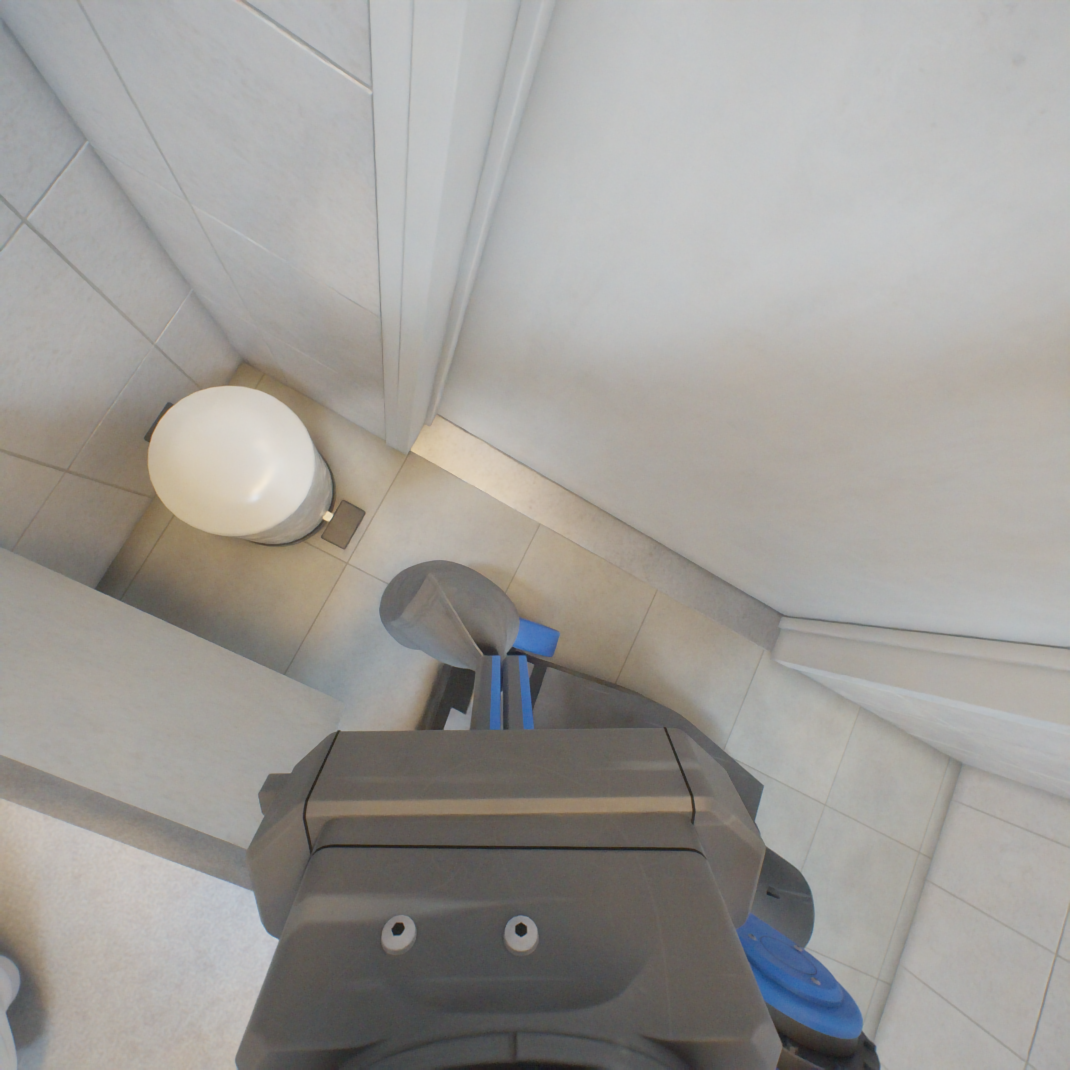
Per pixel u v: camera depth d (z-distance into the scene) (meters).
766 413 0.527
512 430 0.907
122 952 0.230
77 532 0.743
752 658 1.157
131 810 0.255
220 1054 0.236
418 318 0.466
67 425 0.617
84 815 0.237
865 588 0.818
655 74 0.292
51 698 0.316
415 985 0.080
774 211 0.331
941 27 0.223
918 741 1.250
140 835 0.242
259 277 0.559
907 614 0.834
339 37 0.250
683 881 0.097
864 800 1.203
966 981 1.080
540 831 0.107
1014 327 0.328
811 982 0.398
